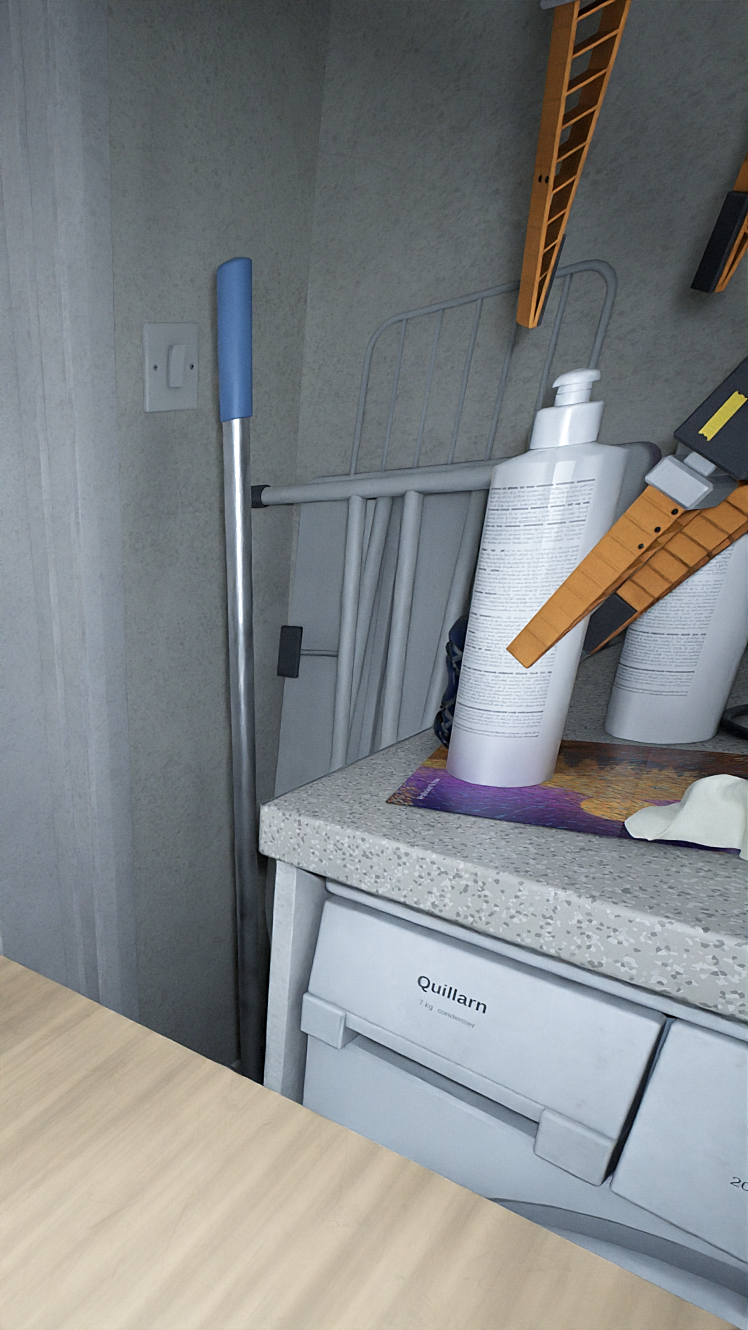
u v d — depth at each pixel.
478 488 0.764
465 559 0.865
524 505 0.434
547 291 0.357
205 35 0.798
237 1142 0.338
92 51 0.722
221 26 0.805
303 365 1.013
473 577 0.899
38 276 0.800
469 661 0.489
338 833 0.475
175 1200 0.314
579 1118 0.448
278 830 0.513
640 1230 0.449
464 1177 0.532
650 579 0.447
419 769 0.541
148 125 0.790
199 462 0.963
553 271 0.353
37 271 0.799
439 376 0.894
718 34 0.666
